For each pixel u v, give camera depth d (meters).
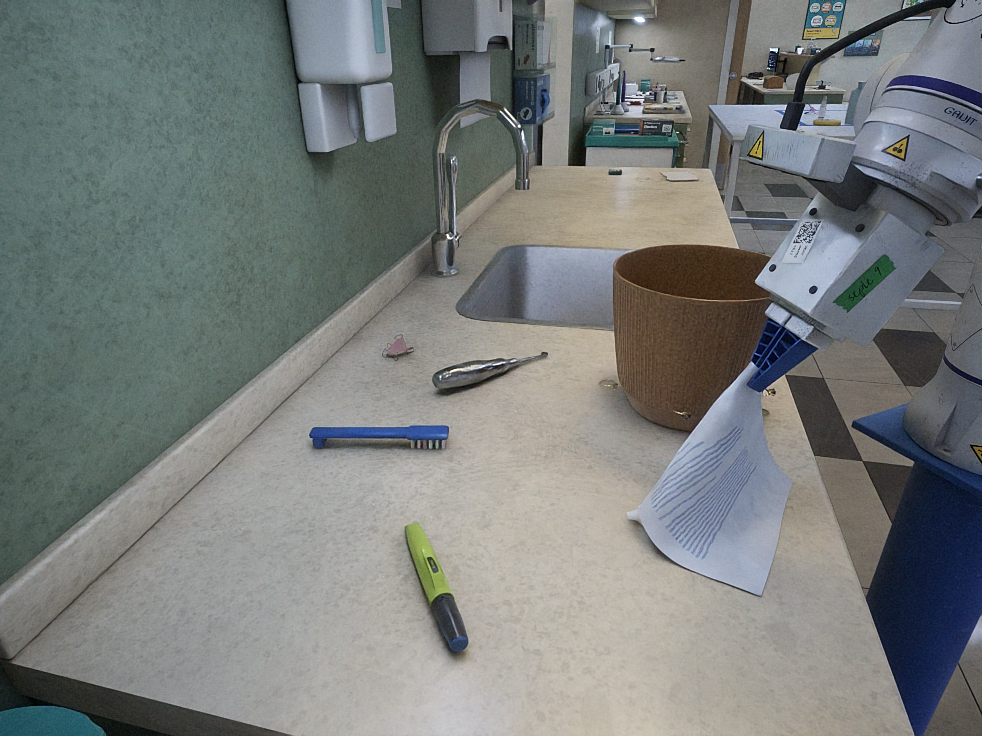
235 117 0.643
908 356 2.803
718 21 5.120
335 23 0.696
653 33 5.273
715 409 0.515
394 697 0.414
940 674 0.967
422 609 0.479
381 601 0.487
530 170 2.150
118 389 0.529
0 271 0.423
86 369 0.497
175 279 0.582
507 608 0.477
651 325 0.628
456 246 1.198
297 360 0.786
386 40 0.762
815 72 7.770
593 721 0.396
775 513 0.561
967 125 0.390
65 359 0.477
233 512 0.586
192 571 0.520
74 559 0.489
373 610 0.479
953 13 0.403
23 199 0.434
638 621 0.464
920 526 0.893
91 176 0.485
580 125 3.562
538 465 0.639
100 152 0.490
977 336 0.767
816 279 0.447
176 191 0.573
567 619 0.467
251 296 0.698
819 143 0.381
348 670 0.433
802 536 0.538
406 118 1.082
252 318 0.704
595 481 0.613
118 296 0.520
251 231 0.687
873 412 2.394
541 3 9.398
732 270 0.738
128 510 0.538
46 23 0.438
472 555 0.528
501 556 0.526
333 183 0.855
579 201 1.707
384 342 0.917
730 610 0.470
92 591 0.503
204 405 0.638
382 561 0.525
